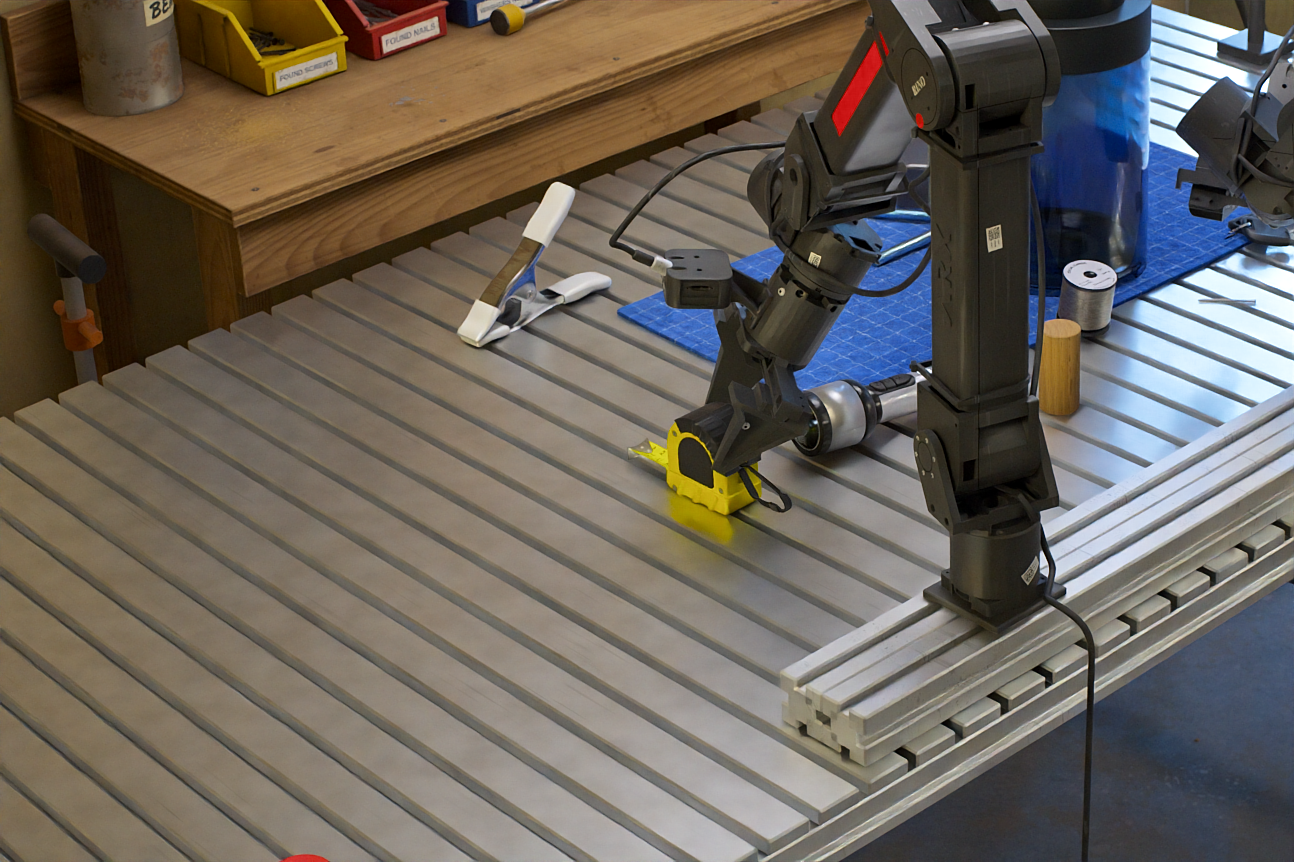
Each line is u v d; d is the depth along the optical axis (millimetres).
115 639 1976
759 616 1963
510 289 2351
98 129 2634
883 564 2012
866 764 1792
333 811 1782
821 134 1914
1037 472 1857
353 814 1778
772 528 2067
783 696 1871
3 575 2081
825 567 2013
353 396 2294
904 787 1807
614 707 1871
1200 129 2150
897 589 1981
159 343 2957
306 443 2219
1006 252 1762
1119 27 2260
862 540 2043
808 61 2874
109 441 2240
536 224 2368
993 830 3040
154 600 2021
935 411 1832
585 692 1888
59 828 1778
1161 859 2974
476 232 2559
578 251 2523
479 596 2003
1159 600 1948
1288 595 3421
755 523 2081
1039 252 1925
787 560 2024
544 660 1925
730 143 2707
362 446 2221
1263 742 3151
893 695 1793
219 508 2155
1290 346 2275
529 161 2670
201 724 1891
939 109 1692
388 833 1758
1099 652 1907
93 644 1990
